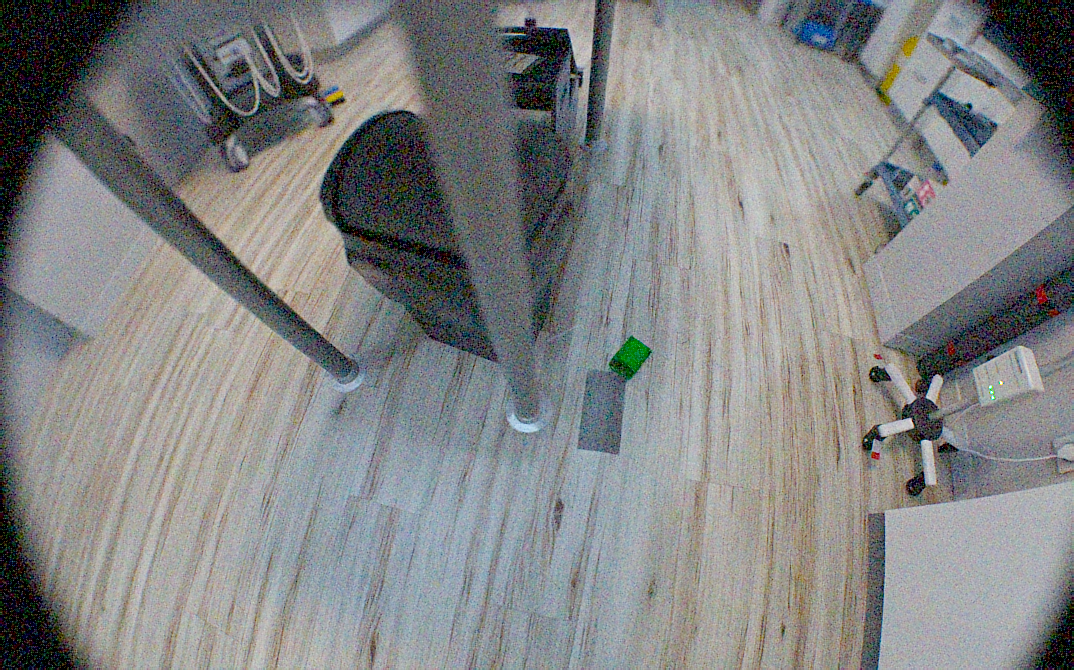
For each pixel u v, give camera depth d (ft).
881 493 2.536
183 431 2.709
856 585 2.256
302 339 2.235
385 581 2.324
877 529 2.324
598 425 2.798
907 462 2.632
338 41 5.272
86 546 2.173
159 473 2.536
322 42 5.240
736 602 2.269
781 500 2.553
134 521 2.336
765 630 2.176
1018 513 1.161
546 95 3.296
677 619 2.240
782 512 2.516
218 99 3.422
